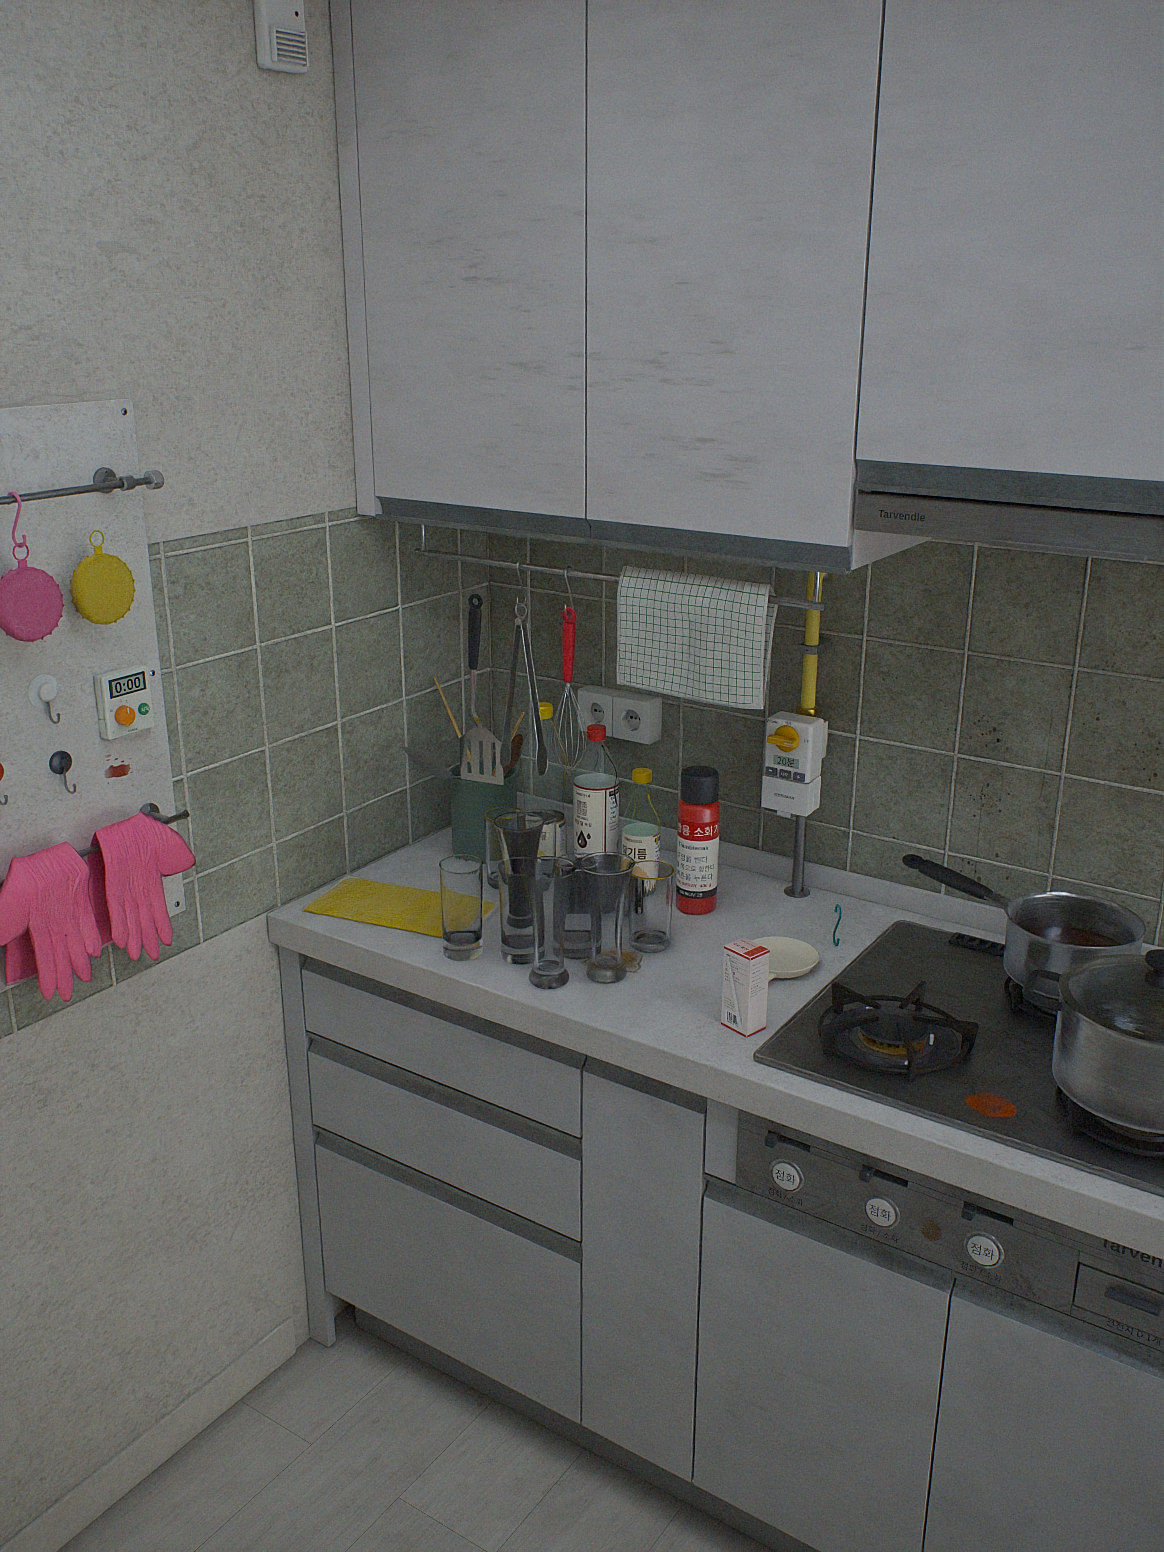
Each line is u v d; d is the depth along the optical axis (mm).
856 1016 1892
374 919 2193
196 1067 2162
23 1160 1920
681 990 1982
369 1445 2294
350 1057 2254
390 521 2294
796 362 1734
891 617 2120
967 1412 1740
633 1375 2068
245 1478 2230
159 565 1920
